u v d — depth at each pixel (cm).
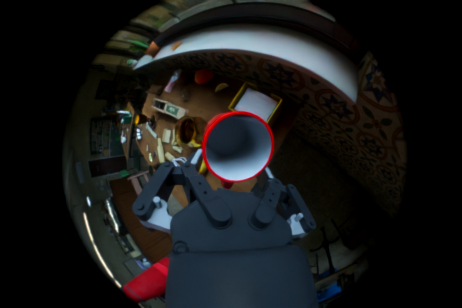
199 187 7.0
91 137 110.3
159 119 55.7
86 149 97.3
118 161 263.2
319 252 85.6
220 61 31.4
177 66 49.1
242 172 14.2
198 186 7.0
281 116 31.7
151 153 62.8
